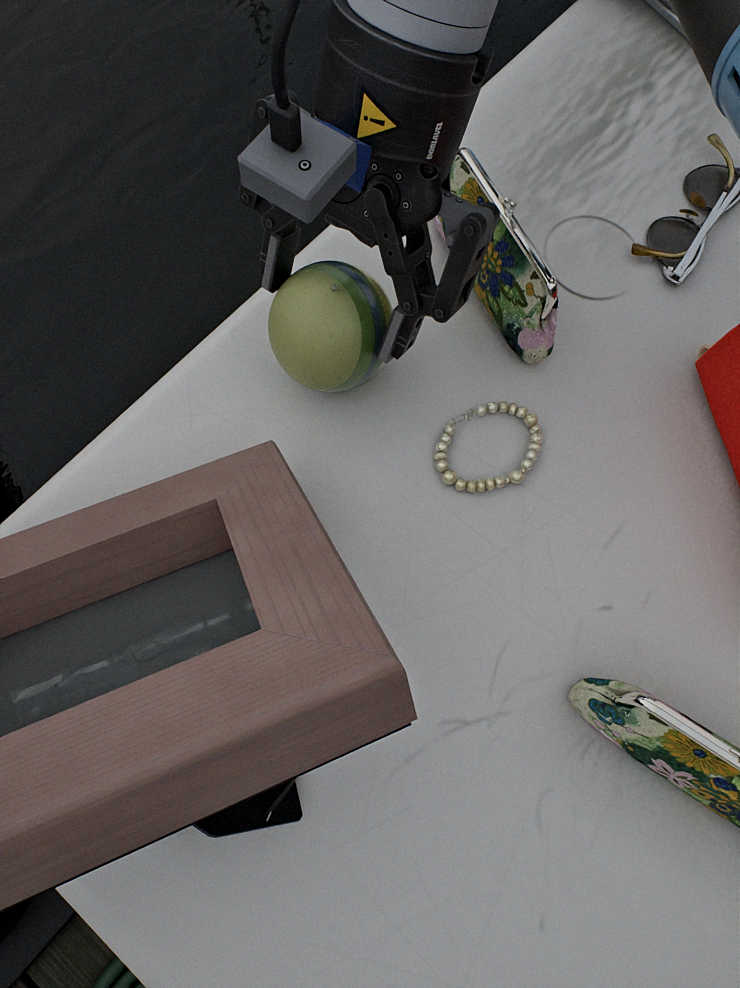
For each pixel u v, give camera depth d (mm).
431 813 391
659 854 391
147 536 380
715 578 445
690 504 461
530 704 414
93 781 245
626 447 472
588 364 491
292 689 261
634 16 607
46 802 242
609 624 432
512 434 470
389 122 309
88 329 2343
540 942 374
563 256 520
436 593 432
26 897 254
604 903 381
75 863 254
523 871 384
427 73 295
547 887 382
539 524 451
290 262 432
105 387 2277
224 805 266
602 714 377
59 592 378
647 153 557
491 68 2827
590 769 403
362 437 464
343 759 398
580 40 594
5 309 2351
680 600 439
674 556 448
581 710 395
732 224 539
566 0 2978
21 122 2612
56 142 2590
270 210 394
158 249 2461
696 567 447
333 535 441
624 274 518
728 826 397
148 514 384
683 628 433
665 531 454
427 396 476
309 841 384
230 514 367
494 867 384
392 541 442
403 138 315
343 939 369
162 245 2467
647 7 612
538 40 595
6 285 2381
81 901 371
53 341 2321
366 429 466
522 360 490
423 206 349
